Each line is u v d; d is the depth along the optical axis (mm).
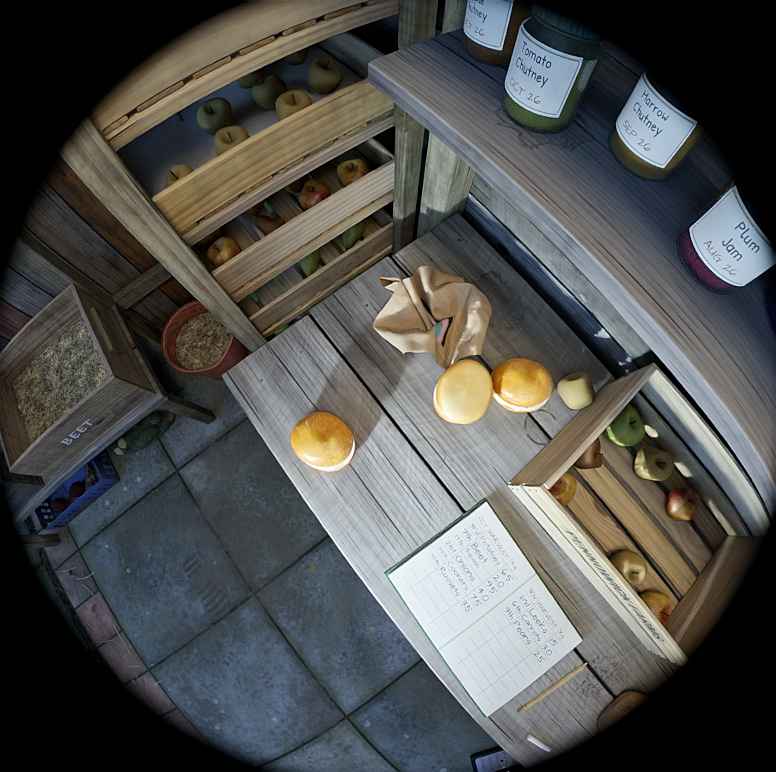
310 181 684
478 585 559
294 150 512
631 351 633
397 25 566
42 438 841
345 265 873
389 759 1154
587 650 540
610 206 274
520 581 560
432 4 387
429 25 418
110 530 1358
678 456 586
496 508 602
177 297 1485
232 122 554
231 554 1352
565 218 269
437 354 613
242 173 486
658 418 576
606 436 609
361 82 488
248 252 625
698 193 284
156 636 1256
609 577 463
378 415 641
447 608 549
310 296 880
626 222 271
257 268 673
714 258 229
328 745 1166
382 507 600
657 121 230
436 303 651
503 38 285
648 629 459
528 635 538
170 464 1438
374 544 585
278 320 873
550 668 533
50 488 996
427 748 1169
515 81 263
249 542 1365
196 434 1472
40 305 1034
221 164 452
